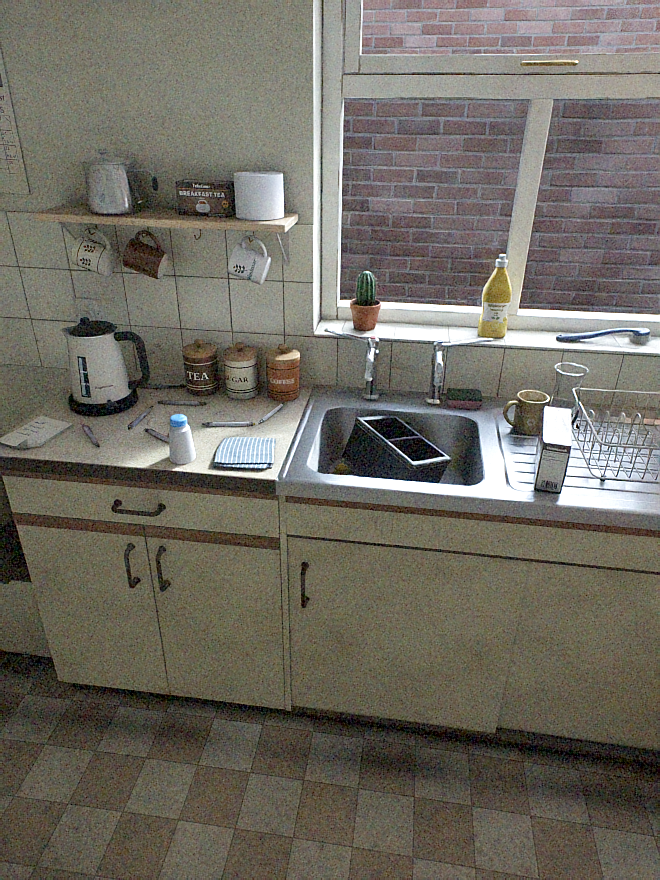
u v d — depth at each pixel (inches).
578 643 63.02
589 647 63.05
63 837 64.41
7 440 61.46
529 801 67.99
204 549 62.95
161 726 75.24
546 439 53.80
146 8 58.78
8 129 65.49
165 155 64.58
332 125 65.50
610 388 69.19
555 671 65.23
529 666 65.43
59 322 75.03
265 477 56.70
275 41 58.48
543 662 64.89
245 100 61.12
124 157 65.27
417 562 60.13
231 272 64.92
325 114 65.12
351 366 72.31
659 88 60.18
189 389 71.54
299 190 64.28
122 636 70.75
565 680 65.62
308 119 61.10
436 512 56.77
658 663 62.72
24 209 69.42
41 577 68.09
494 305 67.94
